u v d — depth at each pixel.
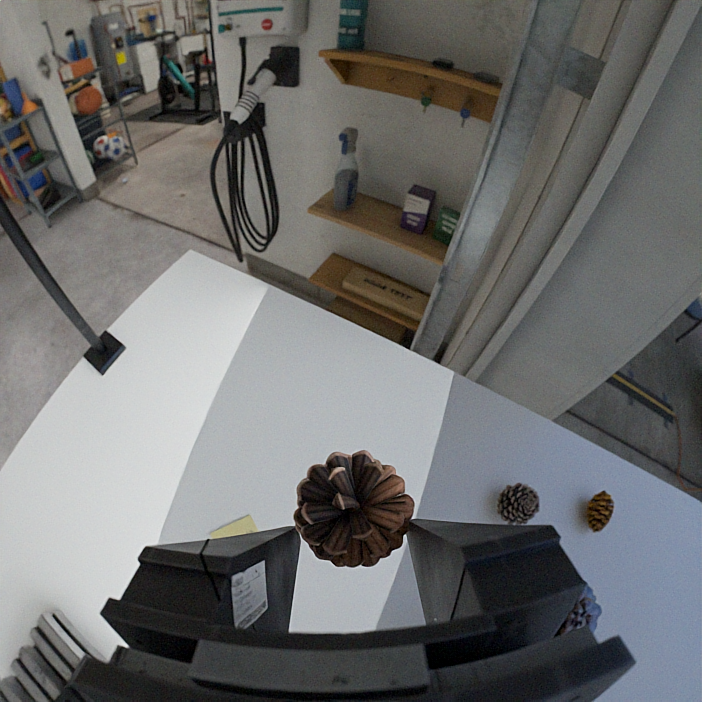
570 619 0.240
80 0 2.187
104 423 0.384
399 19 0.518
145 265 1.640
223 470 0.374
